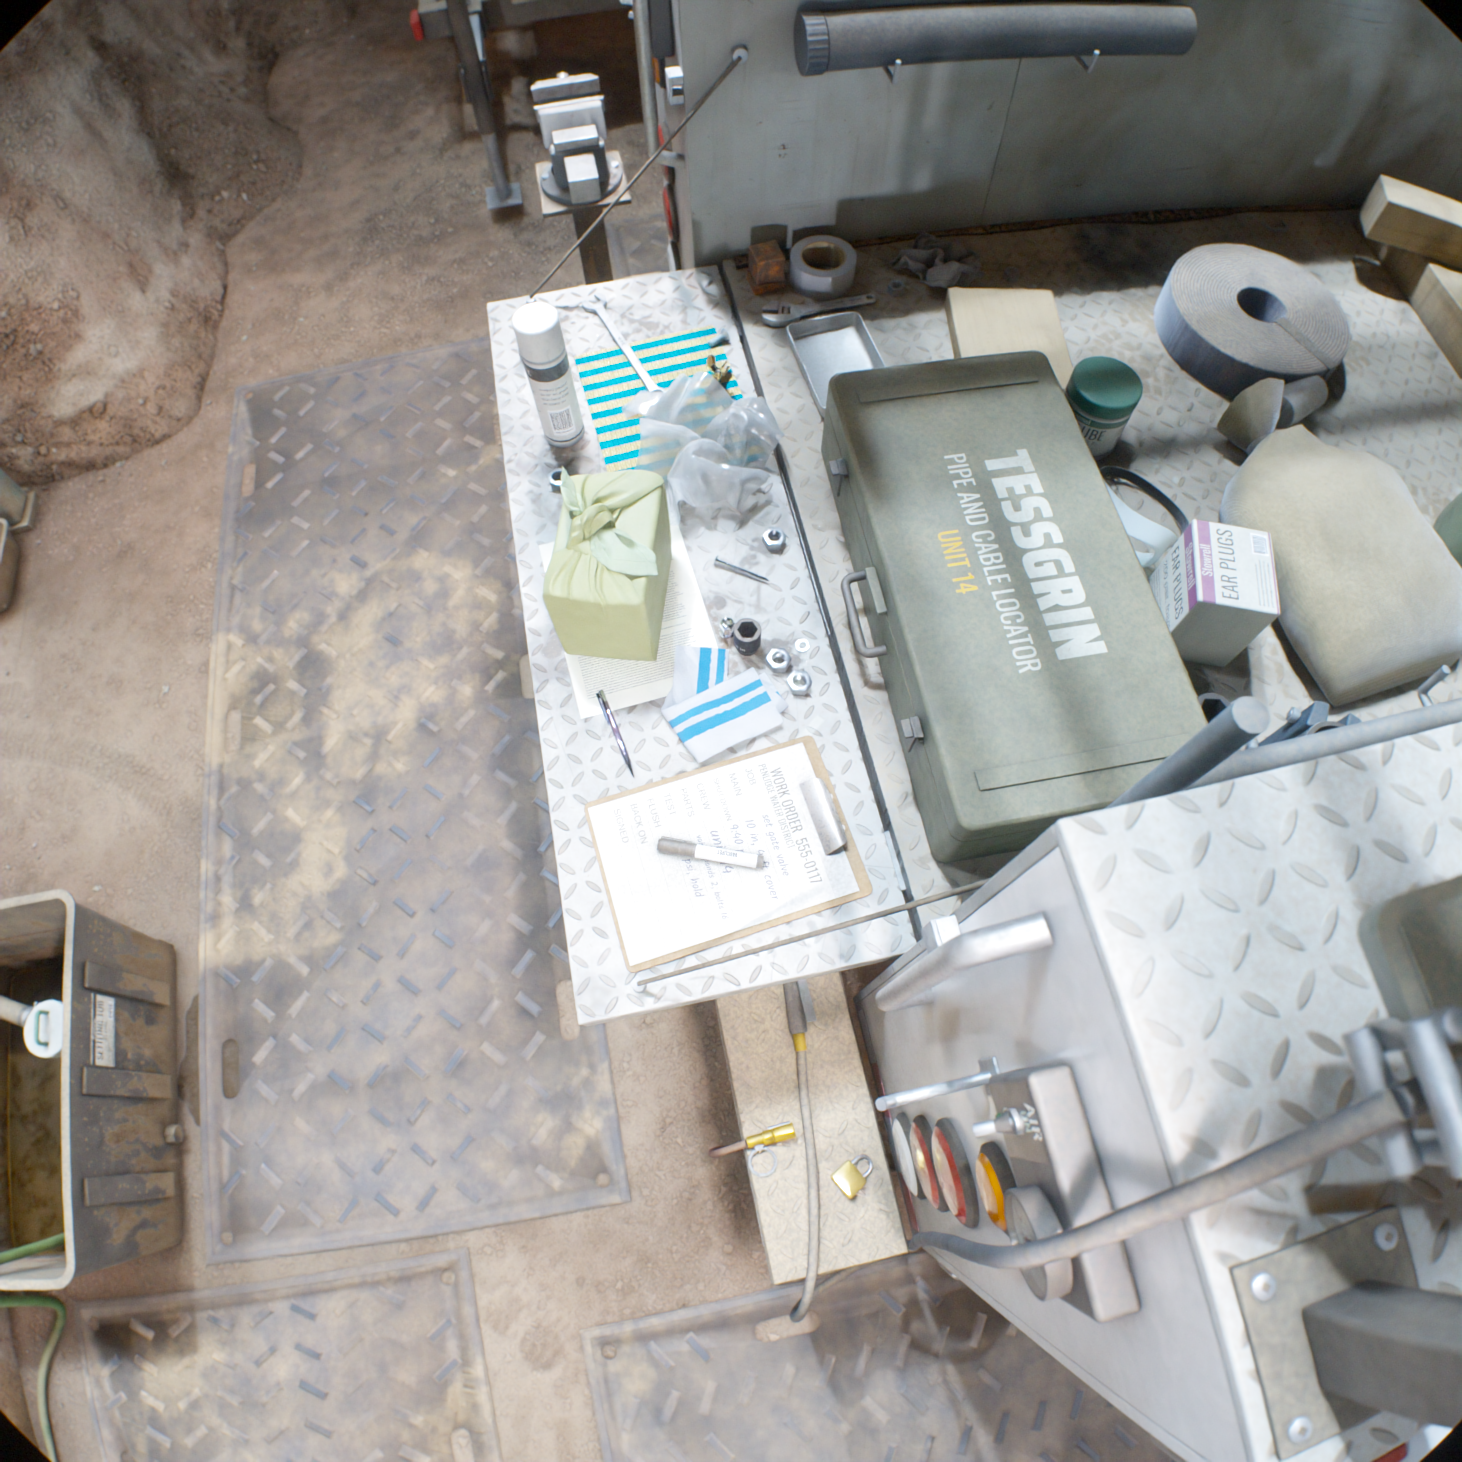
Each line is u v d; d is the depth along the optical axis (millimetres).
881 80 1257
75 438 2348
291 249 2818
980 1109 745
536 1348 1565
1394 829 469
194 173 2760
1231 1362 367
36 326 2121
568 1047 1789
